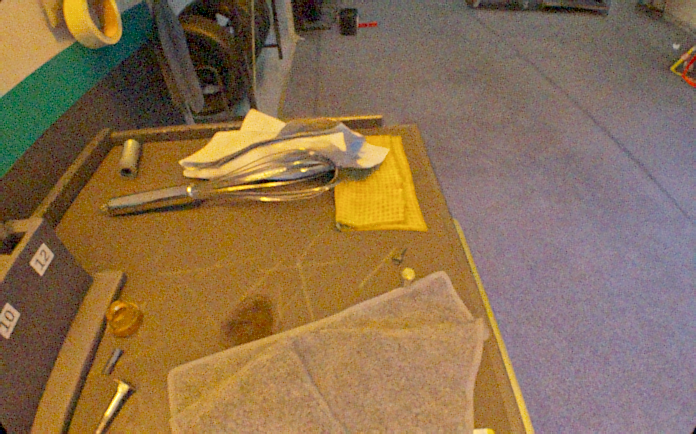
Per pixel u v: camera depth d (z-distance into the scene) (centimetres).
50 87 46.7
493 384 25.9
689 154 203.3
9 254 25.8
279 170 42.7
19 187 41.1
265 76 302.1
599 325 123.4
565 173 190.6
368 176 44.8
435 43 353.0
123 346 28.9
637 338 118.1
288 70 309.3
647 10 524.8
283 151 38.0
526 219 165.5
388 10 458.2
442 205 41.3
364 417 23.5
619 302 129.8
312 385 23.1
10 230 25.7
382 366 25.6
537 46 347.6
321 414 21.6
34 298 25.0
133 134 52.7
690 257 143.2
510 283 139.6
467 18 425.0
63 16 47.1
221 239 37.9
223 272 34.6
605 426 97.7
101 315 29.8
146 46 75.1
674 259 143.1
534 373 112.6
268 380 23.1
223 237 38.1
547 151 206.6
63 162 49.8
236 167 42.9
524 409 30.1
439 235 37.3
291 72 306.3
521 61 315.0
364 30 391.6
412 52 334.1
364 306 30.6
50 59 46.4
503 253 151.0
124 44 66.4
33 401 23.0
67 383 25.1
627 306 128.2
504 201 175.3
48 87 46.3
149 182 45.9
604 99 258.4
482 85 275.9
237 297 32.5
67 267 29.1
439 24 404.7
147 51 75.6
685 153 204.1
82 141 54.3
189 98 84.3
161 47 74.7
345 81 287.8
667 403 99.2
